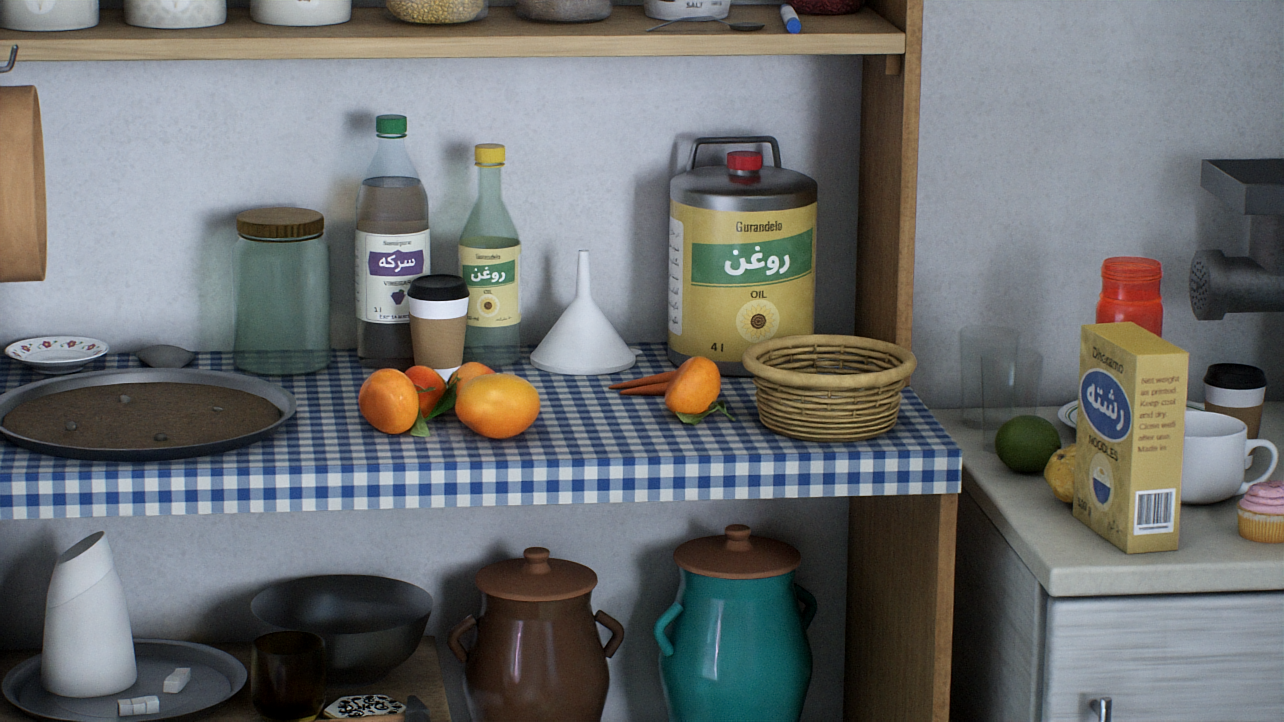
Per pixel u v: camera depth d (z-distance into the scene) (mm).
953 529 3162
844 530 3627
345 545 3551
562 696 3445
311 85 3416
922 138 3523
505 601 3440
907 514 3306
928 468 3129
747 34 3244
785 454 3106
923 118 3517
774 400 3154
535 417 3132
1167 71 3541
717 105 3482
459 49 3206
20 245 2981
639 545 3598
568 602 3444
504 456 3086
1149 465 3051
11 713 3336
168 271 3446
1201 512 3206
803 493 3118
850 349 3258
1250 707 3089
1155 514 3066
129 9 3241
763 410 3179
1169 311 3613
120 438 3104
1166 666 3066
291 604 3515
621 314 3527
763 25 3267
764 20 3339
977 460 3378
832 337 3262
